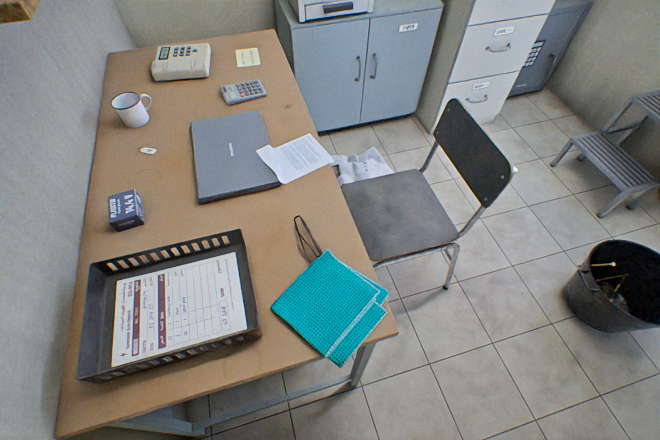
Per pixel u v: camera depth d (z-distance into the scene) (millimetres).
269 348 715
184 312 755
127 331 730
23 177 719
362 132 2220
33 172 755
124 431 863
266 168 977
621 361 1406
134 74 1295
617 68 2009
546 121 2281
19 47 814
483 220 1816
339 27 1641
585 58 2177
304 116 1150
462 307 1540
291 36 1617
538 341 1453
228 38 1448
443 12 1775
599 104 2160
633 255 1457
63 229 814
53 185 816
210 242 819
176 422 1034
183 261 829
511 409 1307
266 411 1304
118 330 731
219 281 797
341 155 2046
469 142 1098
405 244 1203
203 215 913
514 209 1858
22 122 759
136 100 1118
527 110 2348
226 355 707
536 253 1700
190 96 1215
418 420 1286
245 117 1107
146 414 865
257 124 1087
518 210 1854
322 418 1291
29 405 596
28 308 646
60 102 938
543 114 2323
